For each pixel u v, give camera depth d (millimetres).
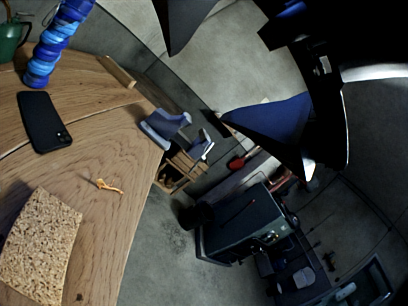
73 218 99
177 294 774
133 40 692
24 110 103
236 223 1361
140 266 797
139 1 379
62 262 60
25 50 113
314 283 1129
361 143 1104
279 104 79
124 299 497
